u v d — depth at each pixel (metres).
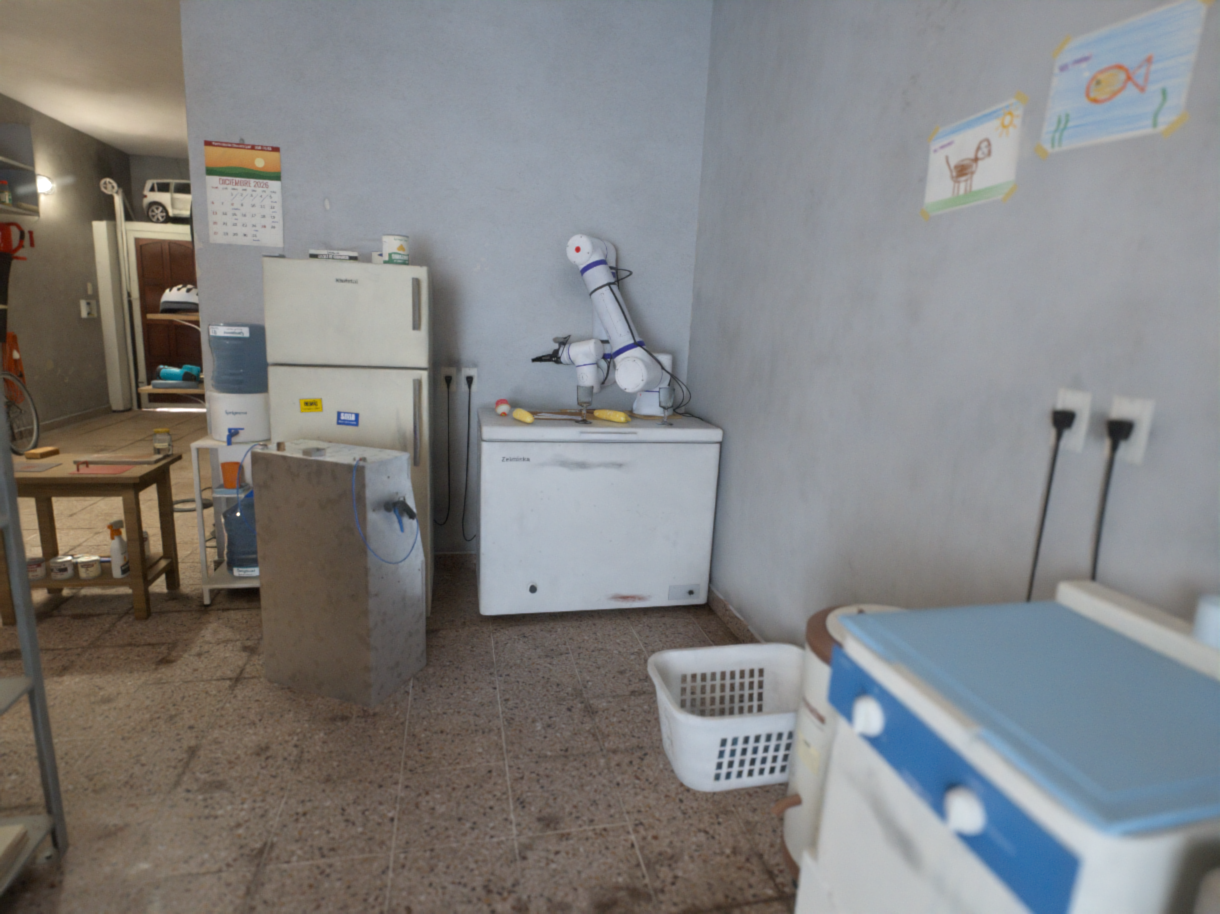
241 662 2.452
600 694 2.374
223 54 2.759
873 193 1.947
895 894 0.933
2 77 5.170
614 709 2.287
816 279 2.258
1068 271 1.322
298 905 1.467
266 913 1.442
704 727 1.813
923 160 1.736
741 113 2.849
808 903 1.165
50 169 6.304
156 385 3.002
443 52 2.946
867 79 1.972
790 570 2.433
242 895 1.483
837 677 1.074
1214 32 1.054
